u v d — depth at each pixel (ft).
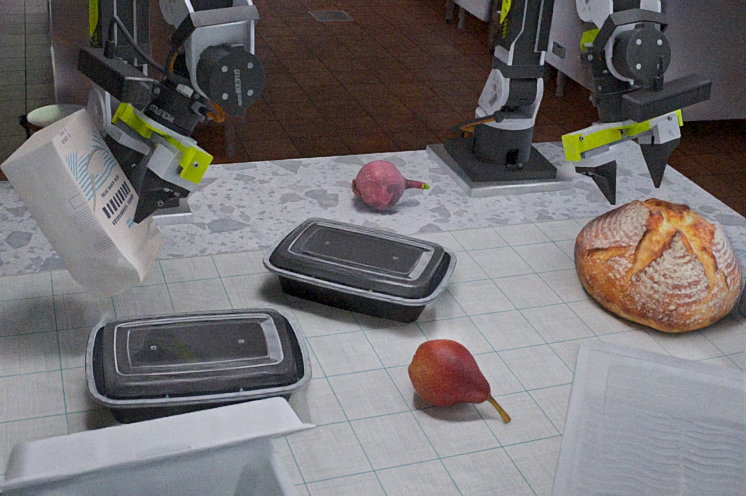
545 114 13.771
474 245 4.223
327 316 3.612
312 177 4.748
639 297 3.622
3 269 3.734
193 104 3.205
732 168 12.510
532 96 4.664
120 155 3.377
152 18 10.211
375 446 2.966
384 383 3.263
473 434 3.055
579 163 3.812
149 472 2.577
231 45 3.010
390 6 18.766
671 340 3.648
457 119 13.278
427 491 2.802
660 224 3.721
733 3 11.898
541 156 4.970
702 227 3.759
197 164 3.070
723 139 13.491
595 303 3.855
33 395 3.043
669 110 3.582
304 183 4.677
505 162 4.857
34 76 13.600
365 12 18.188
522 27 4.487
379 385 3.251
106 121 3.977
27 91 13.027
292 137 12.207
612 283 3.705
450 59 15.836
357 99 13.692
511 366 3.412
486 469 2.909
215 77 3.017
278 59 15.108
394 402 3.173
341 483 2.804
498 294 3.859
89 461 2.068
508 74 4.578
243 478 2.682
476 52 16.337
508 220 4.488
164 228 4.148
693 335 3.692
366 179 4.354
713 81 12.392
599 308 3.822
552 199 4.741
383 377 3.294
